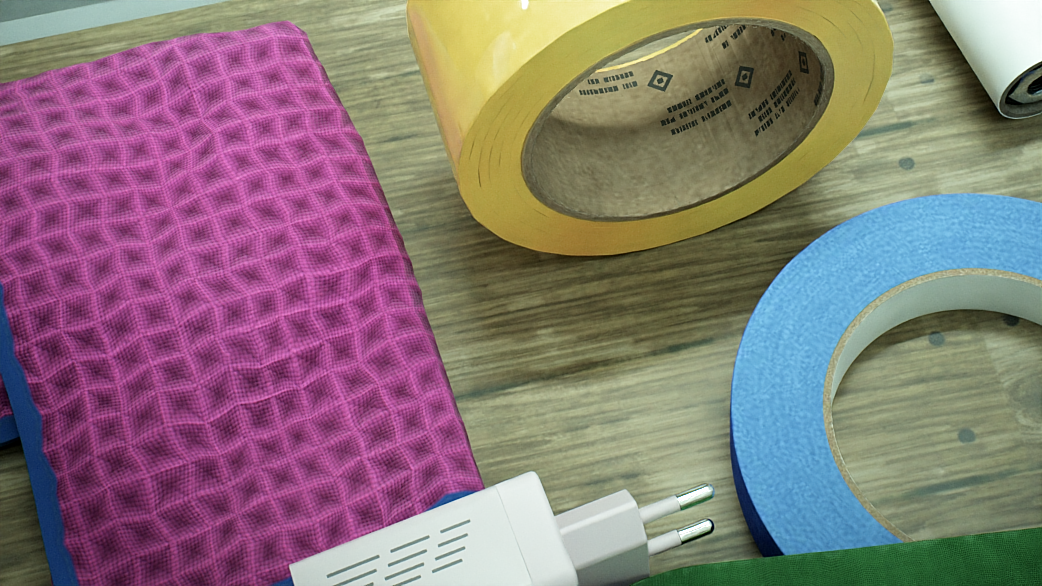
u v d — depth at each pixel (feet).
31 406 1.742
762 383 1.715
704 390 1.779
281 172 1.859
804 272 1.775
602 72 1.905
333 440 1.743
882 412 1.761
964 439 1.744
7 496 1.752
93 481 1.708
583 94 1.883
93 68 1.946
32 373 1.750
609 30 1.591
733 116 1.847
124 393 1.742
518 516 1.548
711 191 1.821
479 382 1.793
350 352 1.783
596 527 1.566
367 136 1.950
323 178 1.865
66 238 1.799
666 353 1.802
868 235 1.794
